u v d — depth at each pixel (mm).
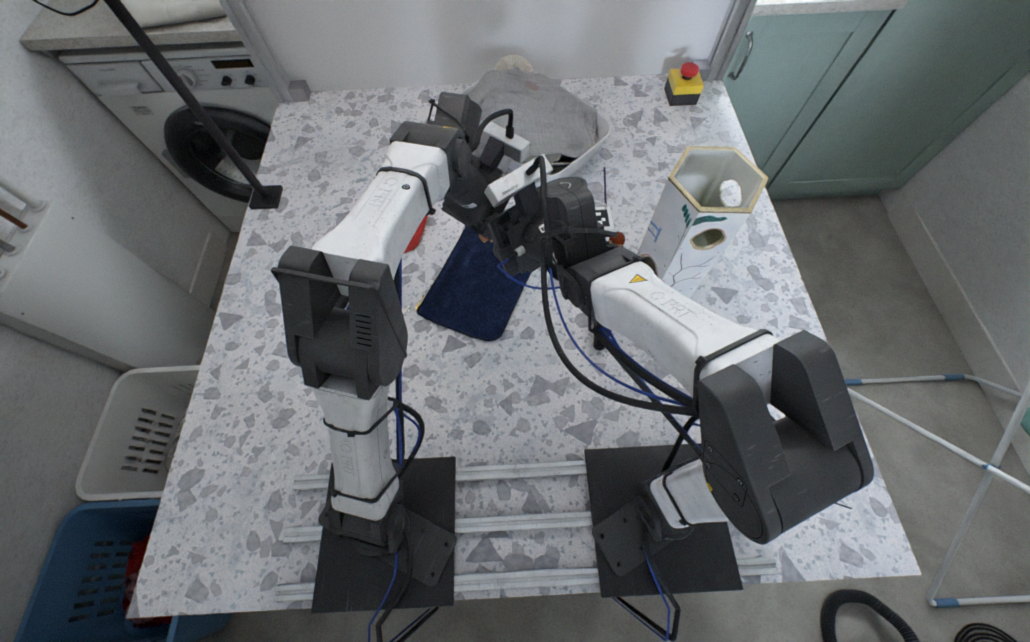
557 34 1035
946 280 1715
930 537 1392
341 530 526
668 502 495
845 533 653
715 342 323
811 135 1616
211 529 673
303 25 989
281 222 942
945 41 1321
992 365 1564
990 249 1563
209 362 798
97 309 1273
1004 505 1429
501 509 677
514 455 713
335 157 1027
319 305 382
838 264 1860
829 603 1291
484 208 663
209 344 815
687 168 672
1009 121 1484
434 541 627
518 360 788
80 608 1212
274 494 694
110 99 1366
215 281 1871
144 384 1438
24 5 1183
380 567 622
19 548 1109
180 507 688
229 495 694
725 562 616
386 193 423
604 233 503
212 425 746
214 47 1246
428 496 663
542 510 675
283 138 1060
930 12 1242
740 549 646
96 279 1275
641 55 1091
